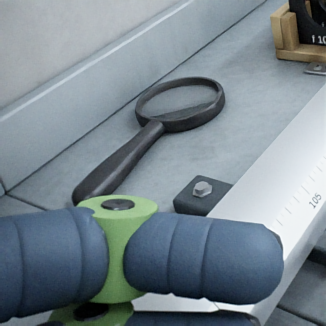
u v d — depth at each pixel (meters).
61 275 0.086
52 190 0.438
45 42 0.489
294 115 0.470
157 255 0.092
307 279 0.315
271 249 0.092
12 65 0.466
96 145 0.486
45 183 0.449
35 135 0.460
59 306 0.090
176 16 0.586
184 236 0.093
